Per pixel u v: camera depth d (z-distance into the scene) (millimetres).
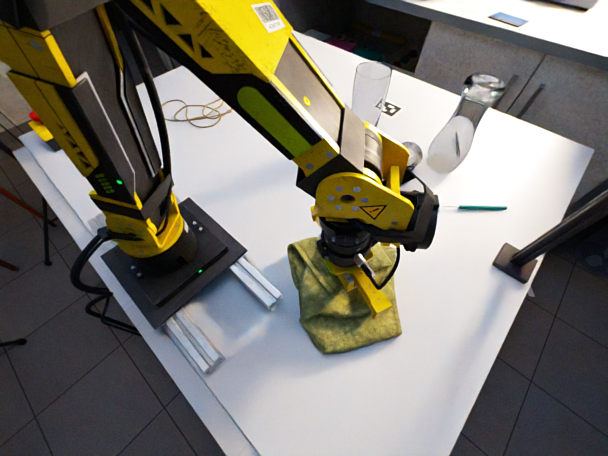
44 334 1130
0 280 1265
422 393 378
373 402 373
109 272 486
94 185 259
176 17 122
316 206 271
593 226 1419
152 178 309
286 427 358
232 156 650
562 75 772
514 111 907
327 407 370
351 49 1346
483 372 393
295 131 167
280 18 169
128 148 250
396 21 1584
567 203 566
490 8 857
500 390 1011
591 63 705
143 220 313
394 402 373
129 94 225
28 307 1194
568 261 1307
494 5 871
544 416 966
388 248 492
